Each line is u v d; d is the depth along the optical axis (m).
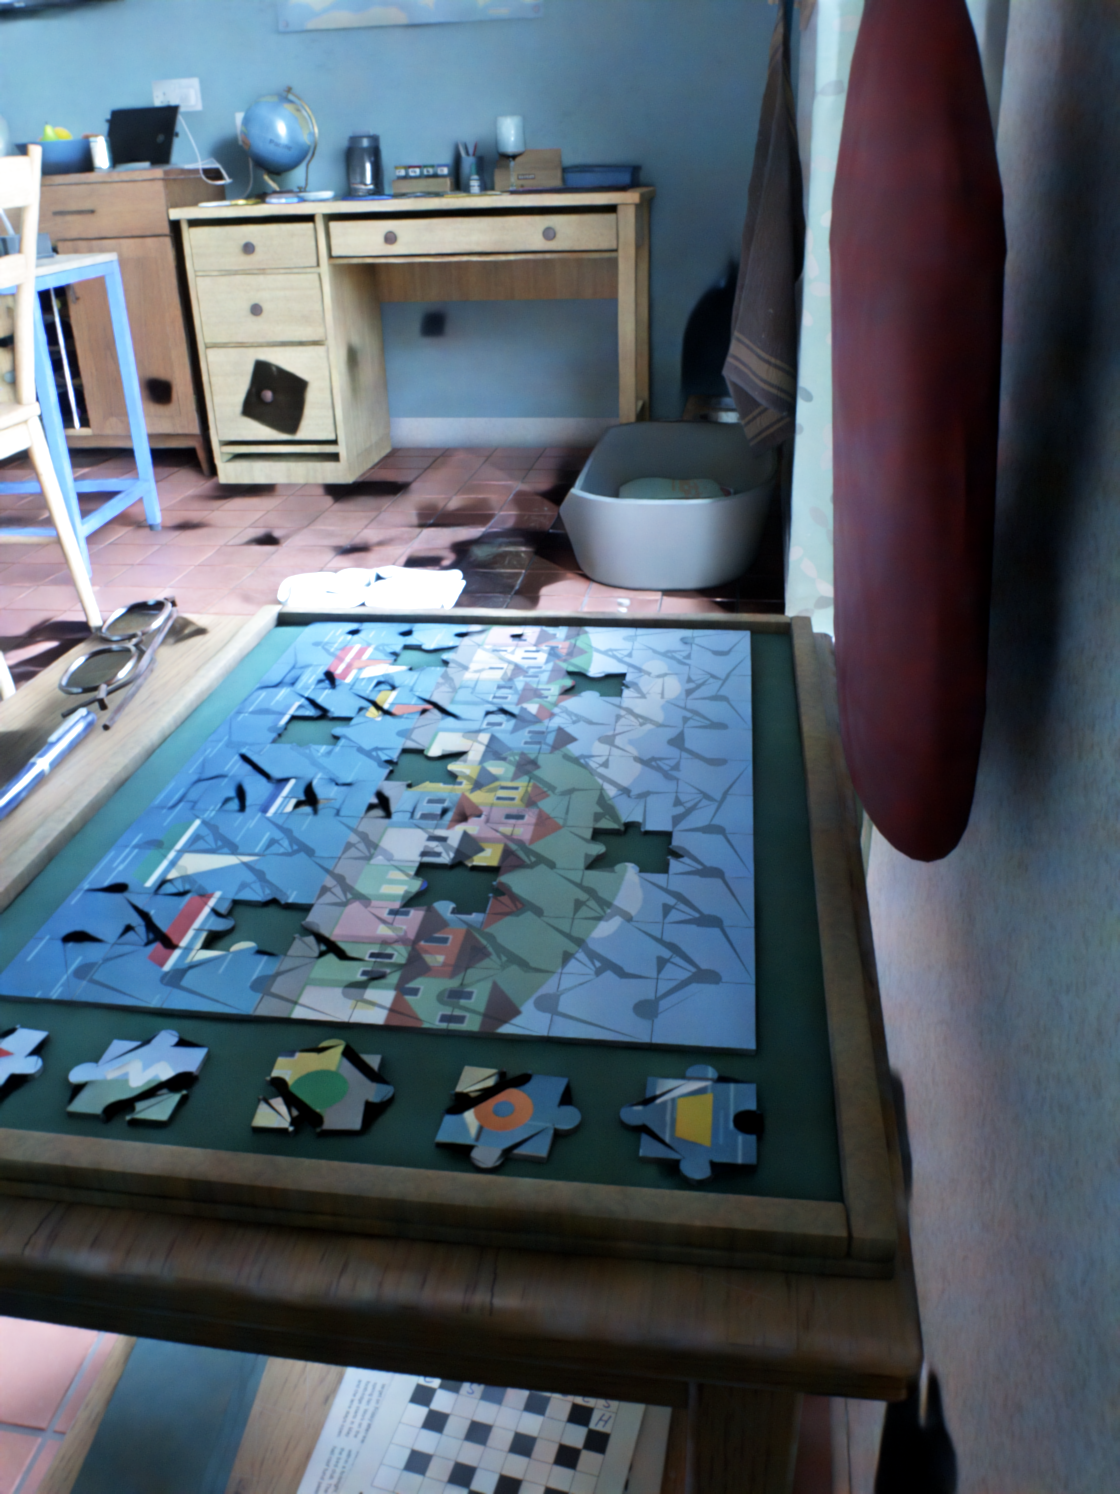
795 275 2.345
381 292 3.574
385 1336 0.301
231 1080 0.360
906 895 0.634
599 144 3.340
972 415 0.299
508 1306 0.295
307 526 3.043
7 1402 0.889
